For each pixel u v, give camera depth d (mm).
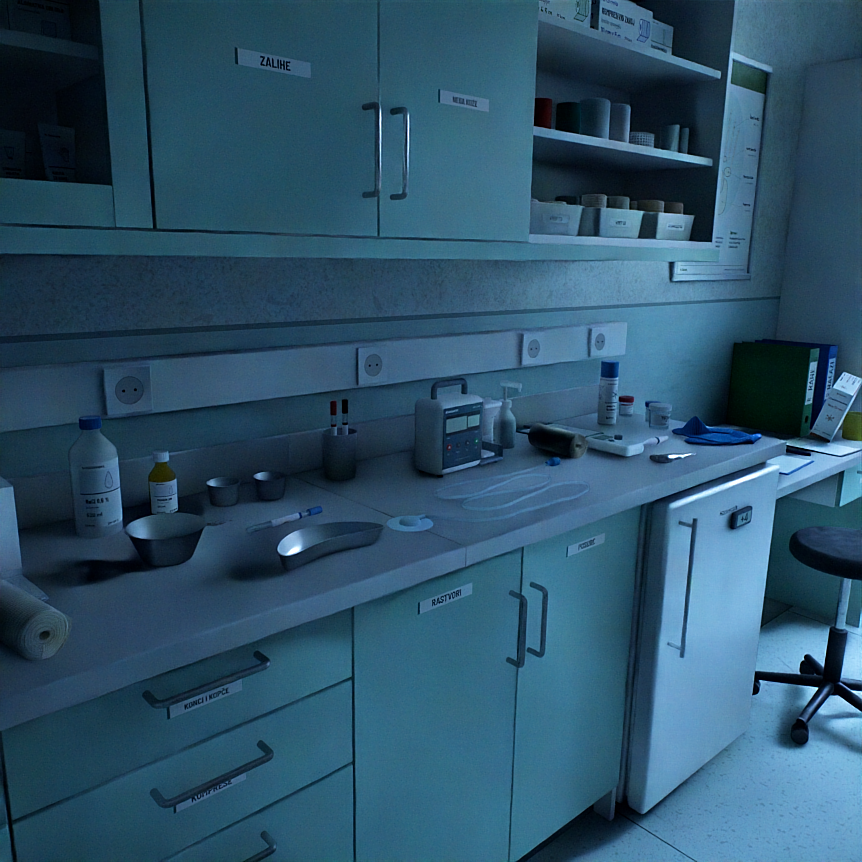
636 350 2531
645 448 1977
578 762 1747
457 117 1422
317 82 1218
